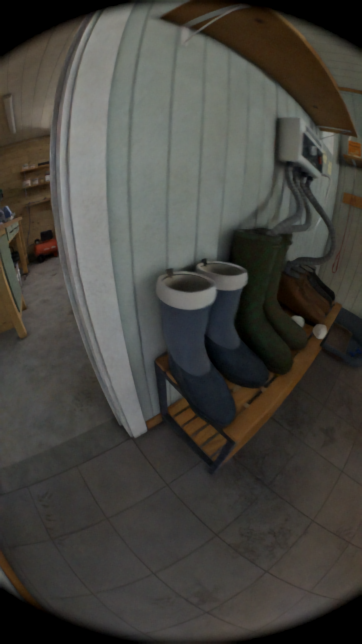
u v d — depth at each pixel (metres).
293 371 0.599
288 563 0.278
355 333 1.398
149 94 0.219
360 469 0.560
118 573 0.267
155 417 0.833
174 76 0.205
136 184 0.338
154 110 0.252
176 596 0.196
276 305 0.700
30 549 0.217
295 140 0.433
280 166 0.573
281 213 0.726
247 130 0.405
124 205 0.349
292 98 0.388
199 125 0.326
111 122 0.227
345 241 1.270
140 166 0.320
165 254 0.478
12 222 1.398
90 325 0.433
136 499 0.569
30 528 0.314
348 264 1.325
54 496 0.494
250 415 0.475
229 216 0.549
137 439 0.799
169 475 0.671
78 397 0.945
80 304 0.393
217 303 0.499
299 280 0.828
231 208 0.537
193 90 0.251
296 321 0.765
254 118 0.385
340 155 0.919
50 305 1.688
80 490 0.553
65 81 0.122
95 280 0.377
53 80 0.492
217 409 0.430
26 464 0.570
